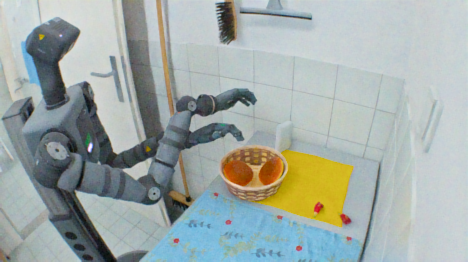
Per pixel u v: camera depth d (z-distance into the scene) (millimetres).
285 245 645
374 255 464
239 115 1146
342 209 730
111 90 1228
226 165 838
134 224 1739
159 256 620
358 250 604
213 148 1326
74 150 584
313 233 669
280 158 851
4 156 2373
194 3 982
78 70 1316
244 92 866
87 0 1010
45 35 453
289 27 860
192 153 1429
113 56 1086
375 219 632
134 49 1261
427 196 287
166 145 706
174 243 658
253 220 722
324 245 632
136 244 1594
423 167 348
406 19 647
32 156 608
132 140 1344
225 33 896
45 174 466
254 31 930
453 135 241
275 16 863
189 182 1581
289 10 789
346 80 846
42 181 471
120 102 1234
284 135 937
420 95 476
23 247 1408
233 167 824
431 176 294
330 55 839
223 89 1119
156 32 1147
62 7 1135
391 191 539
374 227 602
